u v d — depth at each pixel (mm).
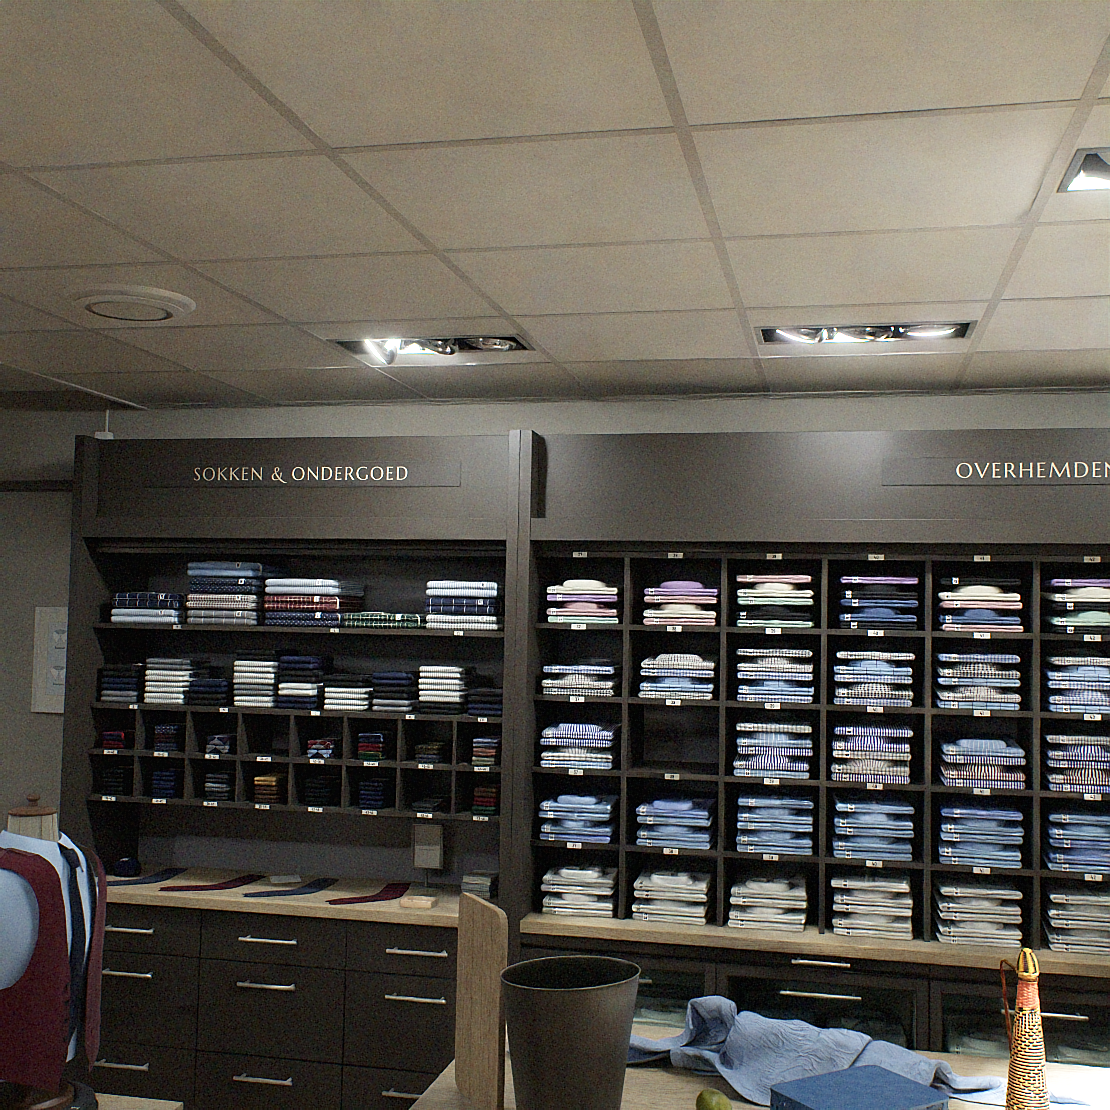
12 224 2667
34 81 1945
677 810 4110
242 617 4487
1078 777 3853
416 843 4577
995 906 3892
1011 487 3938
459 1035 2552
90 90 1973
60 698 5008
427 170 2288
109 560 4690
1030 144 2111
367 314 3381
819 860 3999
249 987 4282
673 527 4065
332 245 2761
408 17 1711
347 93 1962
